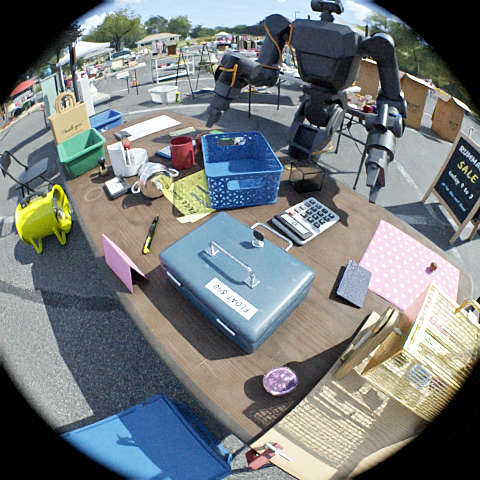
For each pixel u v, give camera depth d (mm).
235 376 392
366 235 631
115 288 514
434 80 31632
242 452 740
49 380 857
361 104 1628
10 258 1441
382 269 549
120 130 1170
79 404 809
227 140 1010
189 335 448
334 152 2524
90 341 1089
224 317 390
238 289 420
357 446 254
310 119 917
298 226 625
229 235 507
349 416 305
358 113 1497
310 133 936
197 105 3668
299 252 592
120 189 744
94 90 1949
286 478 615
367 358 384
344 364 357
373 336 312
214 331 455
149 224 658
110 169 877
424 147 3078
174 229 644
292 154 999
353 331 444
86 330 1132
